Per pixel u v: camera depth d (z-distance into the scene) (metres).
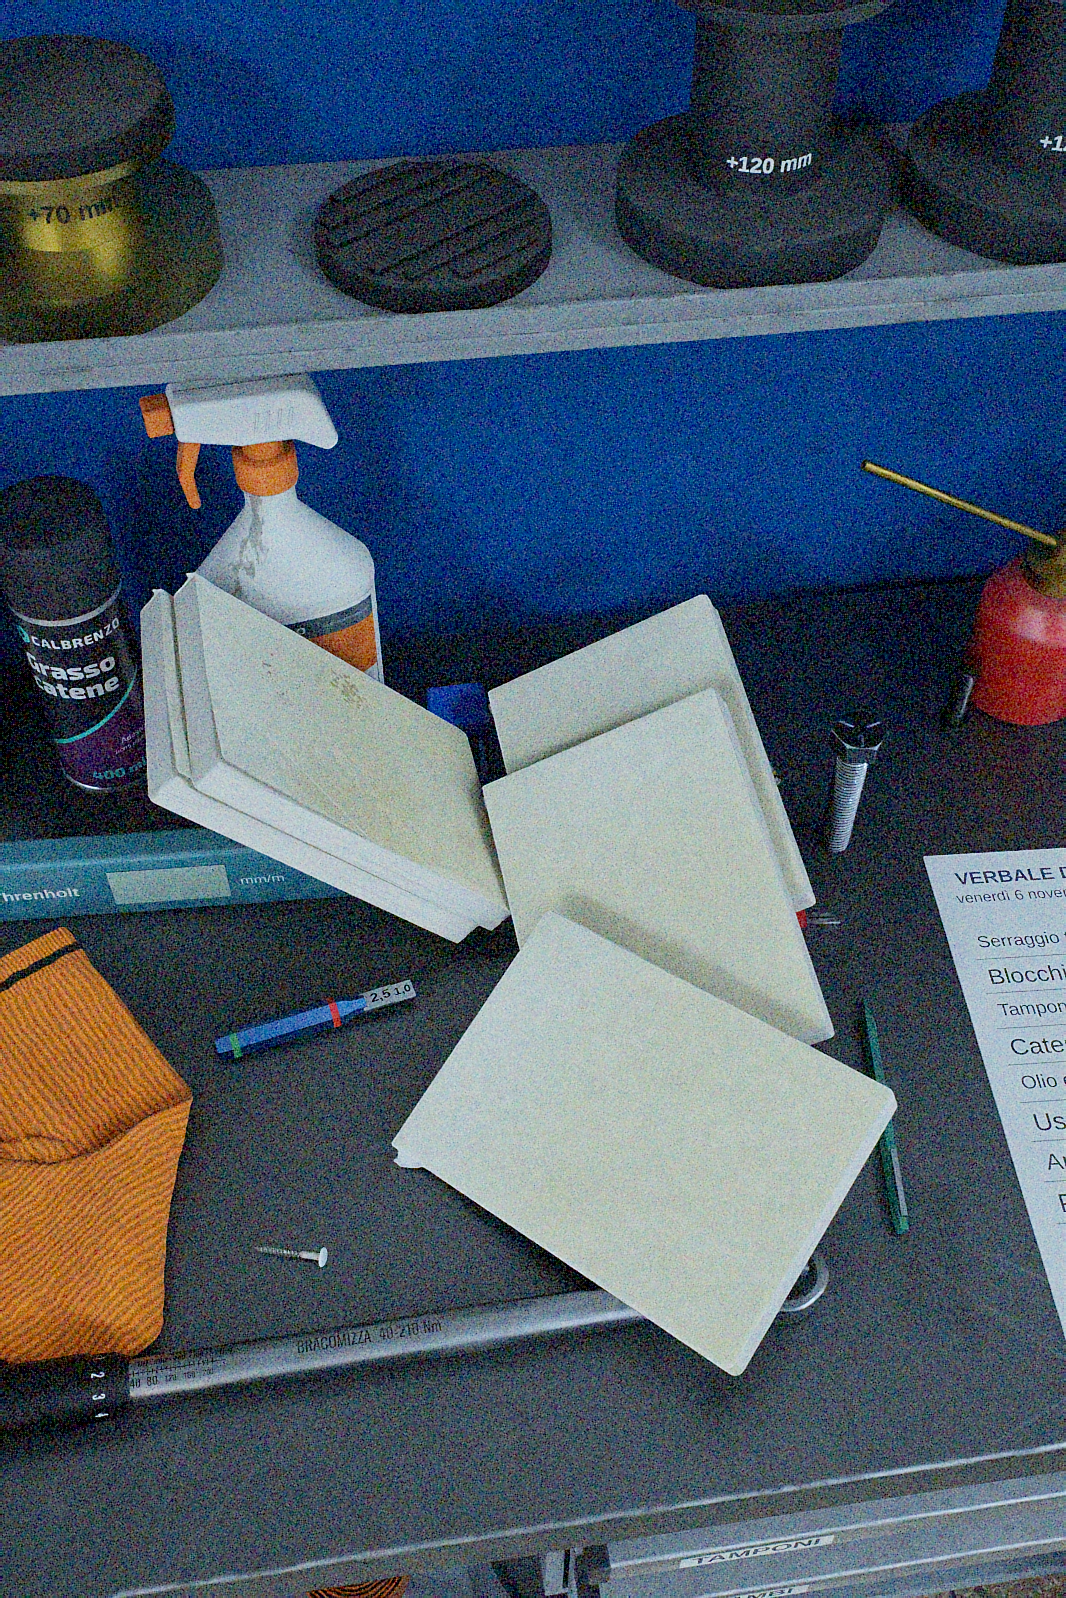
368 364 0.743
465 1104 0.820
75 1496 0.728
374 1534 0.718
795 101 0.731
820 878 0.957
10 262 0.729
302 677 0.885
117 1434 0.746
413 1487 0.732
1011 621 0.986
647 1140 0.778
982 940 0.928
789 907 0.831
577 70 0.826
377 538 1.044
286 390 0.822
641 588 1.114
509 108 0.836
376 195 0.786
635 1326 0.772
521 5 0.797
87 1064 0.865
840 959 0.920
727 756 0.877
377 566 1.062
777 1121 0.761
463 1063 0.831
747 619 1.100
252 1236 0.808
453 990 0.904
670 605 1.130
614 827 0.888
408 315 0.729
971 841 0.977
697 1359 0.770
